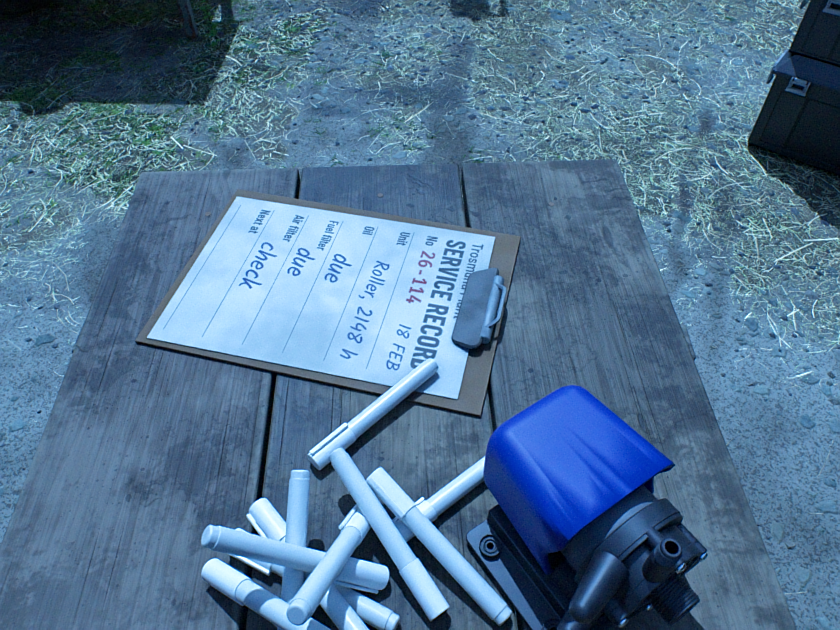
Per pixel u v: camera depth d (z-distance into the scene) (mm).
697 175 2076
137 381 607
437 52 2588
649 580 400
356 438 557
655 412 580
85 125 2285
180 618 473
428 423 575
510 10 2813
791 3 2832
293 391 598
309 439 566
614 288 676
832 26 1841
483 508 524
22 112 2341
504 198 770
